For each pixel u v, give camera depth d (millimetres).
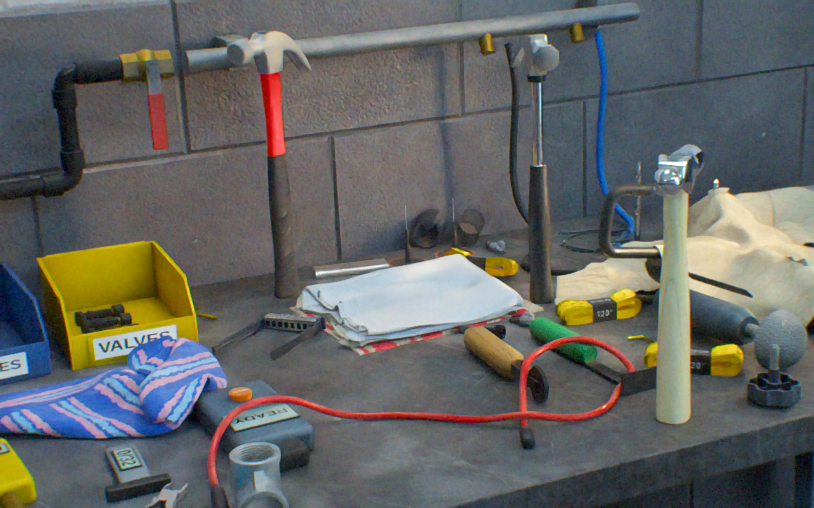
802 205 1791
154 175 1739
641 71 2008
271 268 1841
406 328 1504
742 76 2090
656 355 1399
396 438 1276
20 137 1659
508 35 1825
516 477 1189
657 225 1911
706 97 2068
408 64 1848
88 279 1664
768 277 1515
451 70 1877
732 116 2097
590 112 1990
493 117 1924
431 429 1292
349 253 1885
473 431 1283
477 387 1384
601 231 1537
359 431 1295
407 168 1888
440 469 1210
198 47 1720
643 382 1352
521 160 1961
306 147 1816
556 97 1960
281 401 1289
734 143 2113
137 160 1729
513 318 1553
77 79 1600
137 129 1715
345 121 1830
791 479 2350
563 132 1979
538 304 1617
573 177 2006
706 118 2078
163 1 1690
